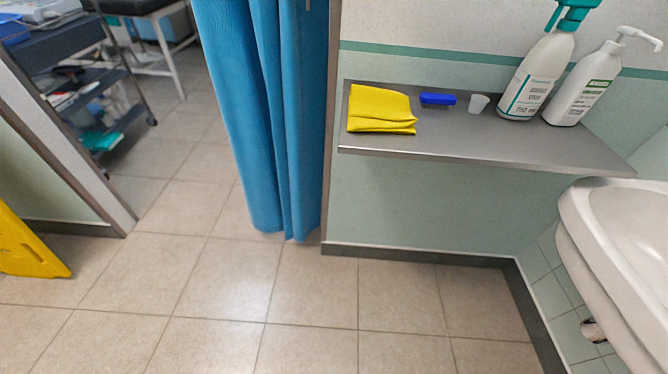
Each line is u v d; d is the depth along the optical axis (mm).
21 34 1135
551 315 1037
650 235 621
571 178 890
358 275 1273
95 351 981
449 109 658
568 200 561
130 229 1349
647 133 753
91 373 935
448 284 1275
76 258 1227
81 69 1595
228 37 658
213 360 989
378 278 1270
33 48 1145
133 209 1447
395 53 629
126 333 1029
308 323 1104
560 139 598
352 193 996
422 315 1162
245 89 754
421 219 1092
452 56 628
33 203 1139
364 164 888
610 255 454
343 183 959
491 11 559
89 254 1246
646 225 624
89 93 1447
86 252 1252
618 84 657
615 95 677
